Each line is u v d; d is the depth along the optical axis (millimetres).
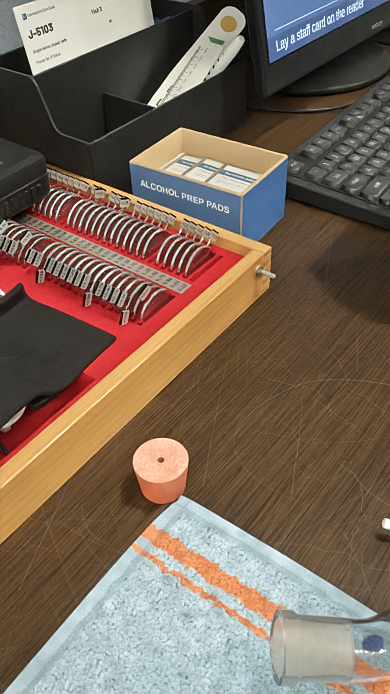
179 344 436
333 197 593
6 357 420
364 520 363
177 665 304
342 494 376
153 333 440
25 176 518
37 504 372
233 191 516
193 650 309
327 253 557
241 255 506
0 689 302
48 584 340
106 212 533
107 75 639
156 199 569
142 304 471
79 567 347
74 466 388
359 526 361
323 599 326
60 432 365
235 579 335
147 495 372
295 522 363
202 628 317
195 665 304
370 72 835
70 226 543
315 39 708
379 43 947
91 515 370
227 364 459
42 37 593
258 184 530
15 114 596
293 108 784
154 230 535
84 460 395
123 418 413
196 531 357
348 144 655
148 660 306
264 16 630
